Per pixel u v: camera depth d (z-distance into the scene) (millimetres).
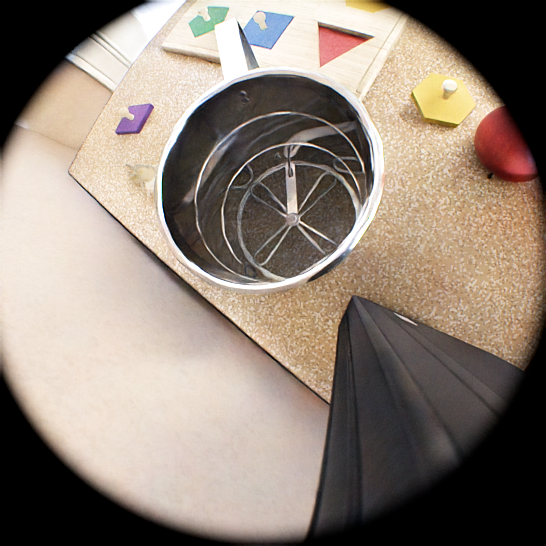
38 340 125
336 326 220
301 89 133
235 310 250
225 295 254
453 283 194
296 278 115
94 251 255
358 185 181
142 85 311
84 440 97
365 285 215
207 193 192
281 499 129
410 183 208
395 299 207
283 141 199
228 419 167
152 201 290
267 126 178
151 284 273
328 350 221
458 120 191
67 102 558
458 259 193
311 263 230
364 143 121
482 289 186
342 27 222
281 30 241
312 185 229
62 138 606
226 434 154
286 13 241
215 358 224
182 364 190
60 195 321
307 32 232
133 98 314
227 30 144
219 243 198
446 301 194
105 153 322
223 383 199
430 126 205
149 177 280
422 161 206
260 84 135
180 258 135
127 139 311
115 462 98
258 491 127
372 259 214
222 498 112
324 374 220
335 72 221
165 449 120
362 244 218
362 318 89
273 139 196
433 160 203
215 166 188
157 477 103
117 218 306
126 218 301
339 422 51
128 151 308
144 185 295
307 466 166
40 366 113
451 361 63
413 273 204
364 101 223
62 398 108
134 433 117
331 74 222
